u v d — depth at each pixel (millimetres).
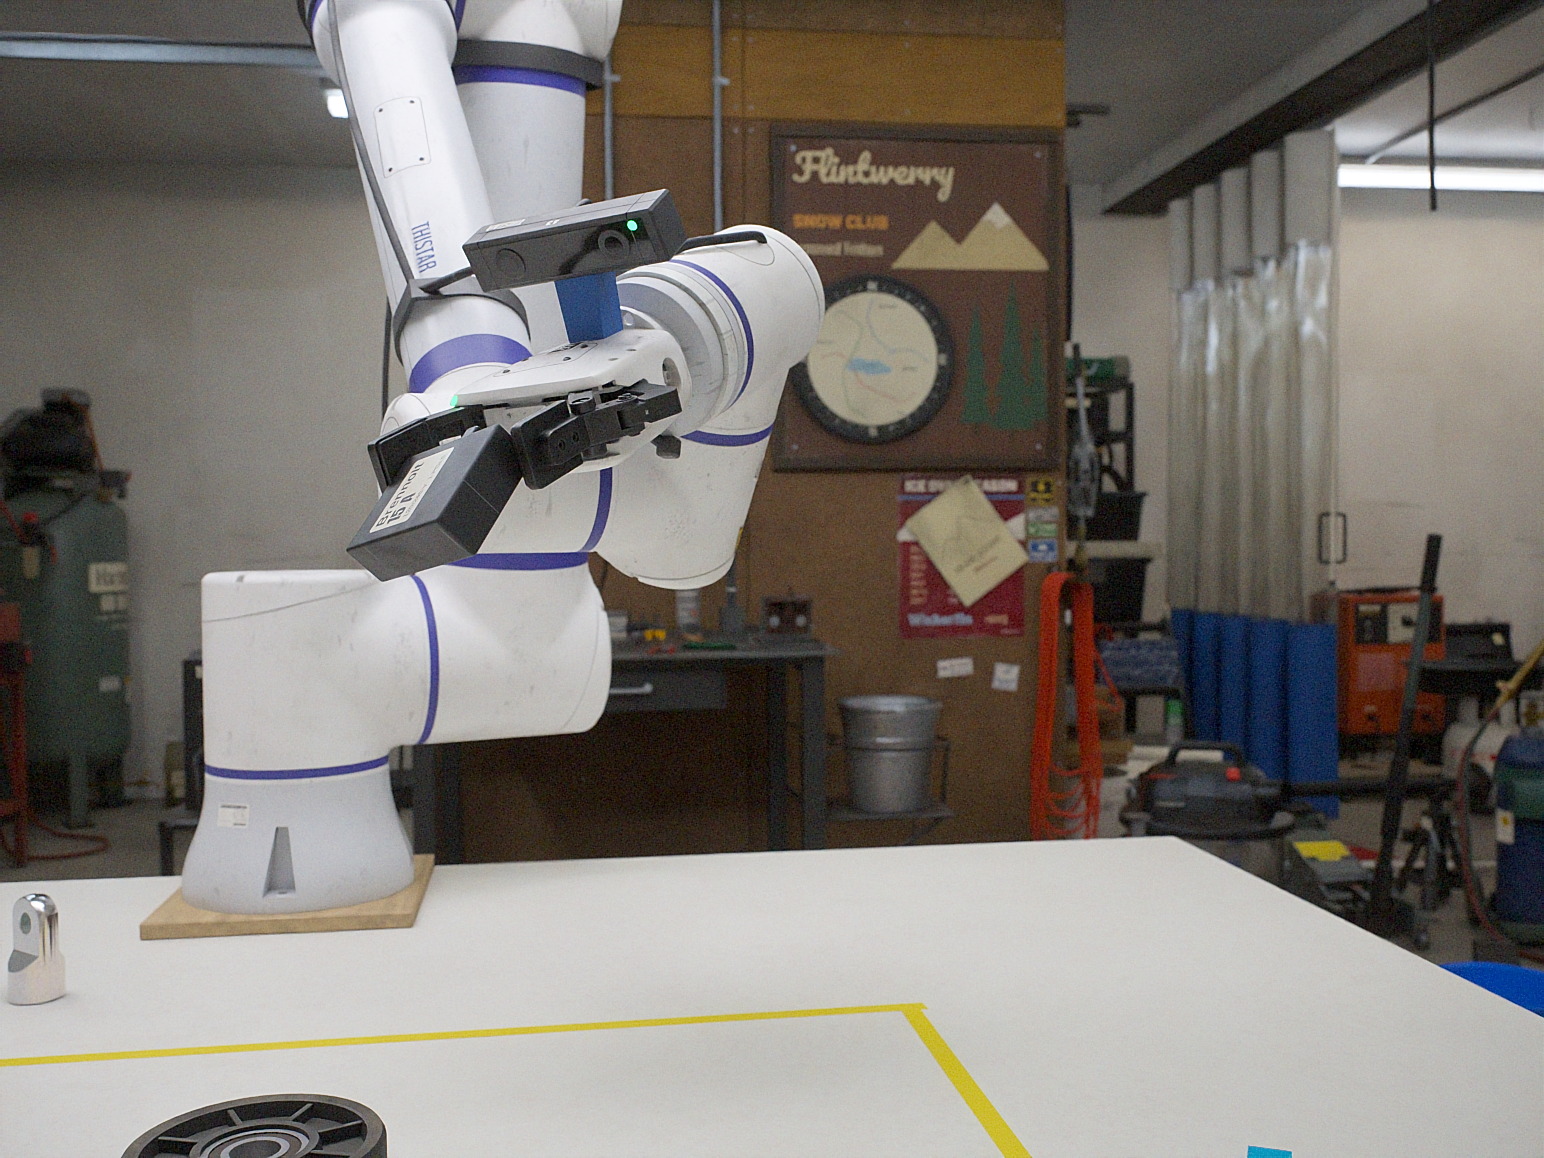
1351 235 6761
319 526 6212
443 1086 856
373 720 1258
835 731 4050
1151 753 4565
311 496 6204
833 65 3991
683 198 3951
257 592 1207
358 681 1237
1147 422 6664
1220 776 3367
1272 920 1206
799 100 3982
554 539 905
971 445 4065
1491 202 6844
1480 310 6854
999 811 4117
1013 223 4060
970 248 4047
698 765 4004
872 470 4040
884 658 4061
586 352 749
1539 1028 941
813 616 4032
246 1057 907
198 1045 929
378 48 1083
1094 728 3959
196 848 1237
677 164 3946
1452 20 4113
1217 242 5821
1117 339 6634
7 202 6013
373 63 1075
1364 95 4801
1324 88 4738
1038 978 1054
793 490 4014
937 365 4028
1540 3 3931
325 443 6204
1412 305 6810
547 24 1235
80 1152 768
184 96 5180
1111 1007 989
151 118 5448
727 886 1337
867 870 1396
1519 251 6869
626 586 3964
